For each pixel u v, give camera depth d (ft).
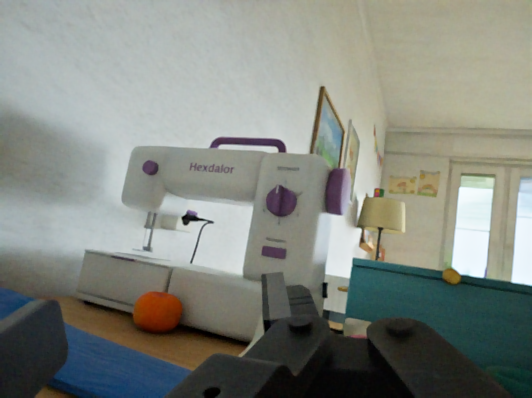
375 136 12.405
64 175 2.070
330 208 1.845
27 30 1.807
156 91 2.669
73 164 2.115
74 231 2.166
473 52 9.212
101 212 2.331
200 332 1.792
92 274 1.996
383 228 10.316
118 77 2.344
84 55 2.107
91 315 1.762
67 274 2.153
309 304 0.335
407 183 14.465
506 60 9.305
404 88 11.487
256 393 0.167
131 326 1.680
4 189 1.786
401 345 0.222
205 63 3.181
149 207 2.129
